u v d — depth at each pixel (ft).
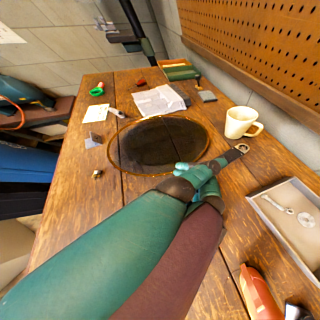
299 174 0.835
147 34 2.961
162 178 0.814
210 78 1.675
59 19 2.351
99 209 0.695
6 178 2.520
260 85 0.848
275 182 0.772
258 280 0.466
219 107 1.321
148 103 1.197
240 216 0.675
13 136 3.798
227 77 1.282
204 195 0.200
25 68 2.842
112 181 0.798
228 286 0.515
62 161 0.891
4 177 2.487
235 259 0.566
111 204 0.711
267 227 0.644
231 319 0.463
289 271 0.542
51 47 2.661
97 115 1.213
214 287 0.513
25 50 2.583
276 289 0.509
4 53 2.530
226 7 0.817
